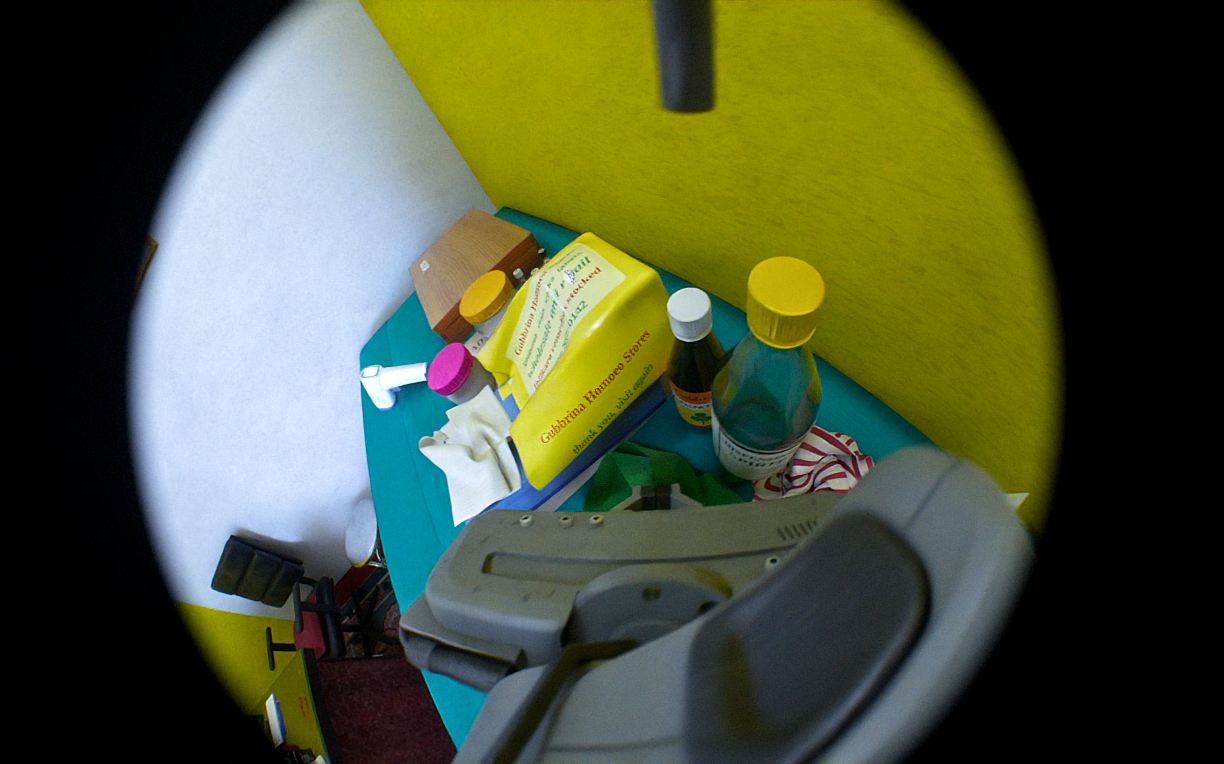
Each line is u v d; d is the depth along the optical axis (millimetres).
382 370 525
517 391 339
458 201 927
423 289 646
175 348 437
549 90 329
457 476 327
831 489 221
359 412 1069
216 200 392
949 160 87
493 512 153
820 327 293
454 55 381
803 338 113
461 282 571
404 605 349
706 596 76
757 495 271
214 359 562
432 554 379
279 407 809
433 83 532
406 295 986
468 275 573
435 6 278
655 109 250
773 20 109
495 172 740
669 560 105
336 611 989
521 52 291
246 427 728
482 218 716
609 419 270
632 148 323
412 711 779
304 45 341
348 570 1404
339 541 1271
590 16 192
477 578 101
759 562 94
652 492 178
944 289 140
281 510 955
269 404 775
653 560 106
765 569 89
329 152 571
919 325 177
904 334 197
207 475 637
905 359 210
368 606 1289
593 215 537
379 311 945
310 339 806
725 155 236
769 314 106
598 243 293
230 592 729
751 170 227
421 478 456
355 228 748
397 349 705
